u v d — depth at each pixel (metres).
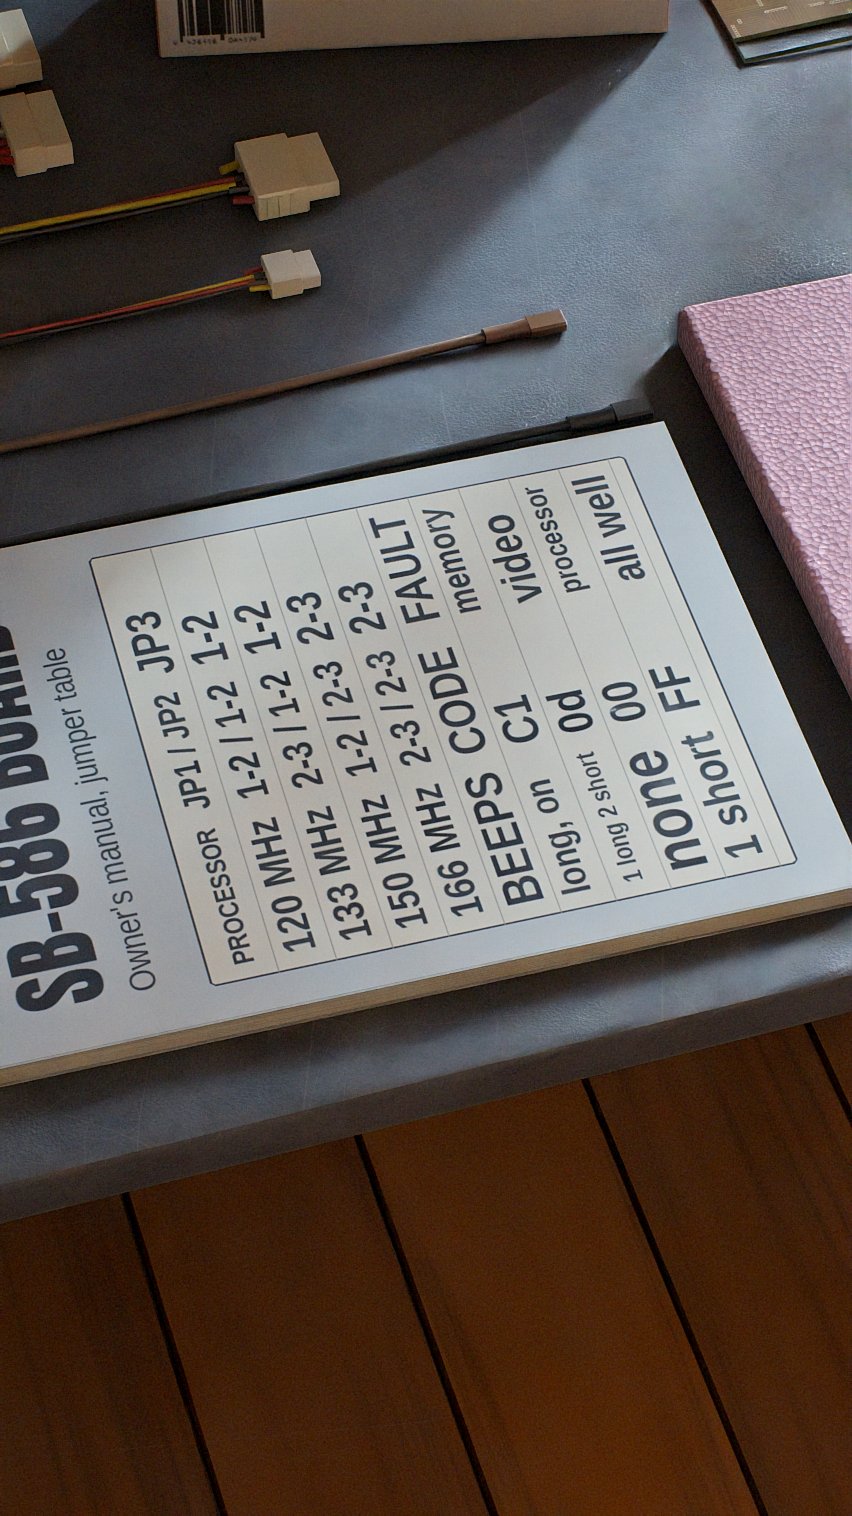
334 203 0.989
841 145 1.002
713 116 1.010
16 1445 0.920
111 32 1.038
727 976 0.820
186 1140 0.794
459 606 0.885
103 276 0.972
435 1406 0.925
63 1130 0.795
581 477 0.912
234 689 0.869
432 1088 0.805
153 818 0.843
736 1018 0.818
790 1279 0.948
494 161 1.000
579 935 0.820
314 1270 0.952
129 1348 0.938
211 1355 0.936
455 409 0.937
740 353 0.931
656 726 0.859
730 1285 0.947
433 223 0.984
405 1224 0.961
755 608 0.891
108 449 0.930
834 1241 0.955
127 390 0.944
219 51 1.029
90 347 0.954
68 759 0.855
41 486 0.922
